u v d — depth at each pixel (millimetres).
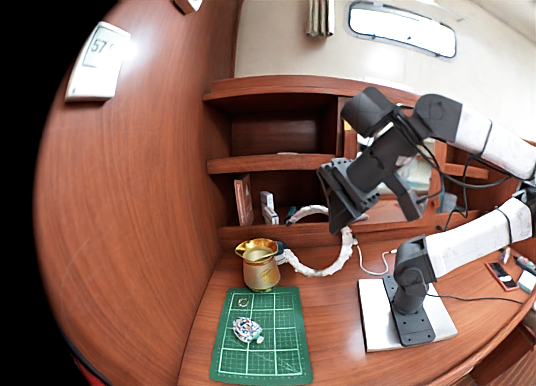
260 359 229
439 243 261
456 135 189
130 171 150
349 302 377
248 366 211
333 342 280
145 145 177
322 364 236
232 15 331
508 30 242
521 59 310
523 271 381
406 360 231
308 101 508
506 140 164
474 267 459
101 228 93
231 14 320
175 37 147
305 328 308
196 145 361
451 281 416
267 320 314
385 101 222
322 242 592
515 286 323
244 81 363
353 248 591
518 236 186
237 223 616
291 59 505
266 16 394
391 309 330
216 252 481
